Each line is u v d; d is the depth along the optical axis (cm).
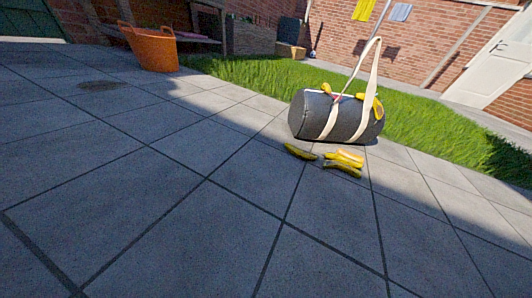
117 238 30.7
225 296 27.3
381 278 34.5
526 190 80.7
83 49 118.8
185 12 192.1
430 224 49.4
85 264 26.9
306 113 61.8
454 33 376.4
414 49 421.0
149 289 26.2
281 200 45.4
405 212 51.4
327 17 460.4
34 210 31.6
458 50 388.9
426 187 65.2
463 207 59.4
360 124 68.6
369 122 69.0
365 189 56.6
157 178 43.1
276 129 79.0
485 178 82.2
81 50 116.0
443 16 369.0
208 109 81.4
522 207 67.6
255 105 98.3
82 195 35.7
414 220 49.4
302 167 59.2
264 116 88.5
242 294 28.0
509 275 41.1
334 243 38.6
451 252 43.0
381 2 398.1
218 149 57.8
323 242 38.4
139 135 55.3
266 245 35.2
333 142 80.3
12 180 35.3
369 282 33.4
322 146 74.9
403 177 67.7
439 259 40.6
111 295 24.8
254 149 62.1
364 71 497.0
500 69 272.2
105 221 32.6
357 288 32.1
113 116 61.0
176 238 32.8
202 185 44.3
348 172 61.0
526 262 45.4
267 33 275.7
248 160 56.2
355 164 60.4
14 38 108.3
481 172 86.6
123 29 93.4
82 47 122.1
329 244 38.2
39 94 62.9
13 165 38.0
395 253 39.6
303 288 30.4
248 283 29.3
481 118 232.0
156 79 100.2
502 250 47.1
